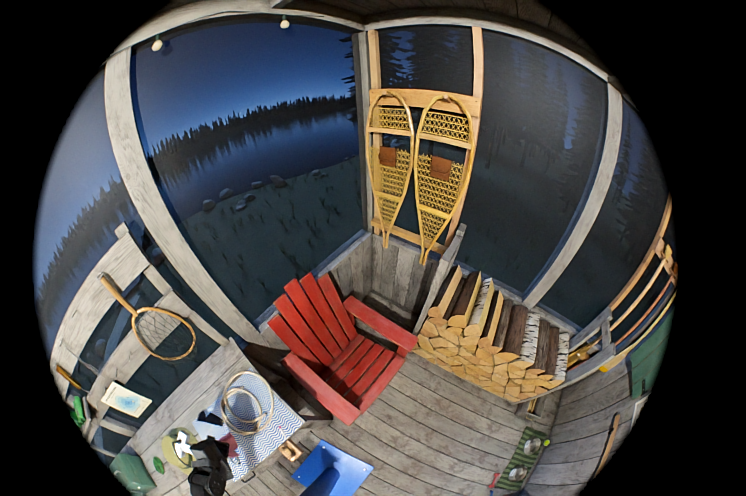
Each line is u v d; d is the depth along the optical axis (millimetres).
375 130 905
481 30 263
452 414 1138
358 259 1552
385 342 1665
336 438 1096
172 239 459
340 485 790
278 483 762
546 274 770
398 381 1406
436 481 738
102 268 228
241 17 186
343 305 1317
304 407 1098
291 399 1136
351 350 1384
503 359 849
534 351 746
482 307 918
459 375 1273
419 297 1657
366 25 488
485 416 1053
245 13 171
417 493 685
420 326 1217
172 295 480
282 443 491
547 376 649
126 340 323
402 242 1448
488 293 986
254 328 937
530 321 898
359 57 672
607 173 260
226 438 370
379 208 1258
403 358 1211
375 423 1173
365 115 936
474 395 1212
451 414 1140
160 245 426
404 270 1576
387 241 1398
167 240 444
